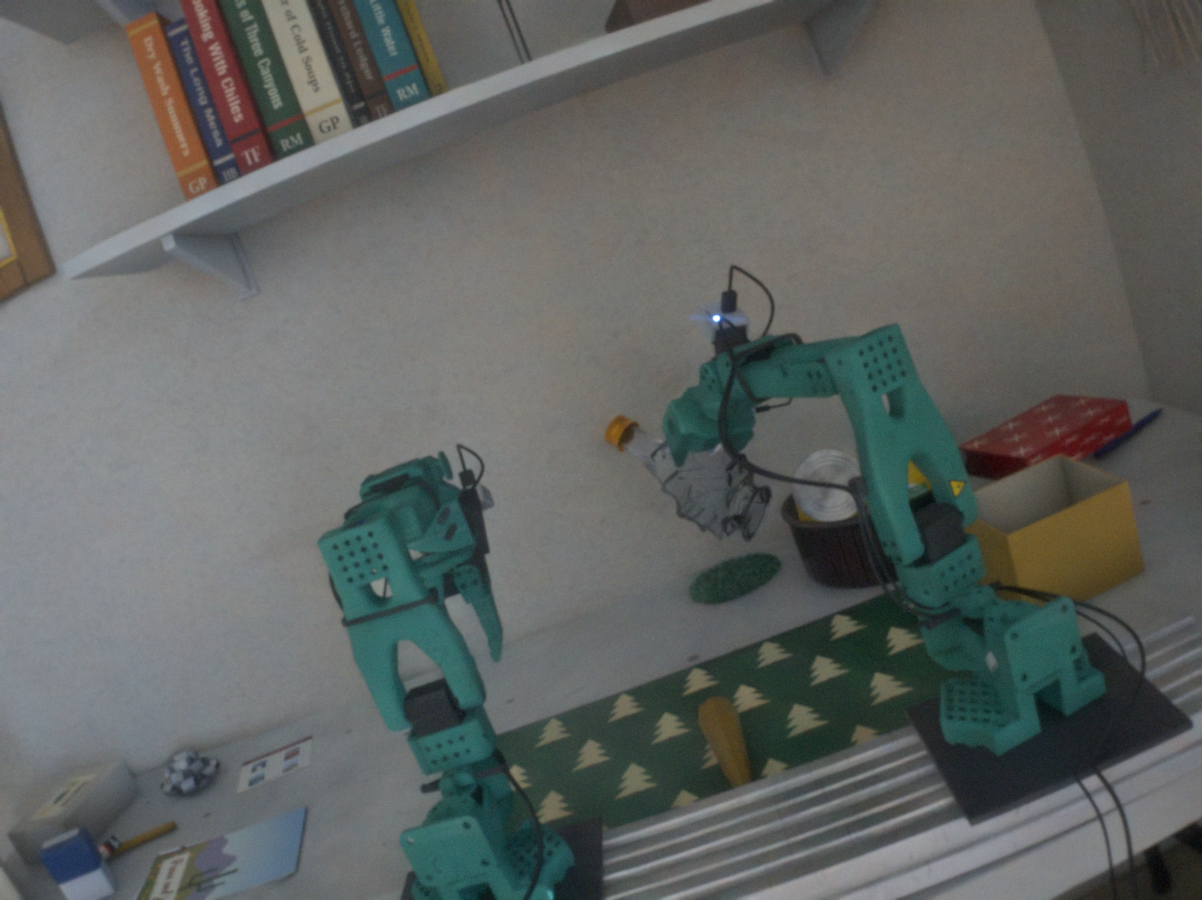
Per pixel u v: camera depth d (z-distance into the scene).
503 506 1.243
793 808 0.652
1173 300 1.152
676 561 1.274
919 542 0.654
